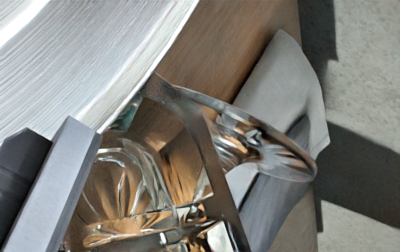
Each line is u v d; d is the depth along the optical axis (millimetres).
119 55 140
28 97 129
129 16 143
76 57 136
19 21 133
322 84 440
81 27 138
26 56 131
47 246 85
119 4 143
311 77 334
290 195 383
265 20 303
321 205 600
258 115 308
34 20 135
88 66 137
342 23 379
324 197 582
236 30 280
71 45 136
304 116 336
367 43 381
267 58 308
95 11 140
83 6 140
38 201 90
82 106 133
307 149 368
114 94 139
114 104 139
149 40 144
